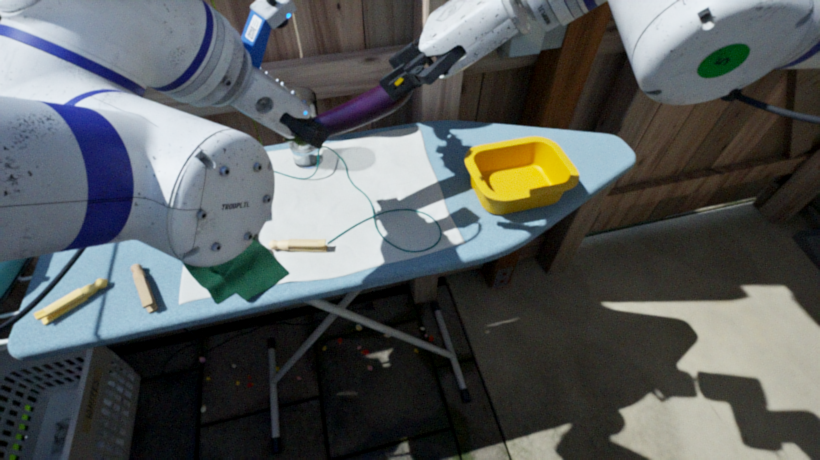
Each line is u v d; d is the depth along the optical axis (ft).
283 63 2.858
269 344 4.867
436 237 2.314
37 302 1.049
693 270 5.561
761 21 0.840
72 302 2.053
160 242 0.861
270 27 1.482
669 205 5.741
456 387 4.625
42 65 0.984
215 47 1.287
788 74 4.238
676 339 4.952
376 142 2.836
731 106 4.441
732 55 0.916
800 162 5.454
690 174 5.200
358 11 2.767
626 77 3.473
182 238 0.847
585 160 2.704
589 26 2.795
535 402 4.514
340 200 2.499
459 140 2.844
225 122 3.155
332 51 2.933
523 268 5.608
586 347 4.900
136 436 4.340
